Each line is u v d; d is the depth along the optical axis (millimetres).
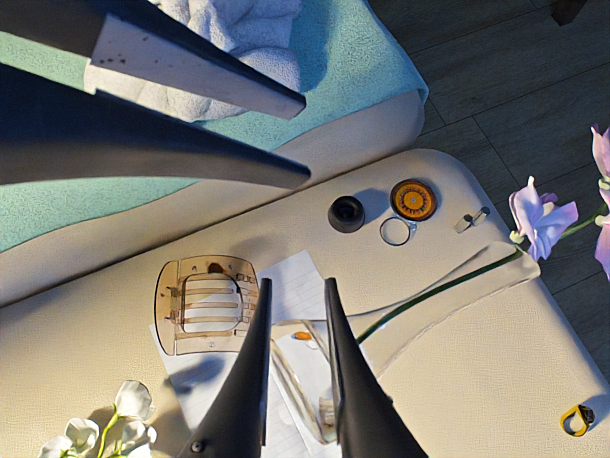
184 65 140
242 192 513
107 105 112
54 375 434
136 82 500
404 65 572
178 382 434
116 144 112
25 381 431
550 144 1267
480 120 1290
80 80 552
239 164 136
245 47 533
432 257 486
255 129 532
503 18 1429
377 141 541
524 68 1360
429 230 497
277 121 537
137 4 129
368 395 139
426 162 531
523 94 1326
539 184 1221
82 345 444
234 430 128
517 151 1256
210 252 482
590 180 1229
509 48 1387
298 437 420
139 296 463
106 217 493
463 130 1276
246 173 142
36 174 112
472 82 1337
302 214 501
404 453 122
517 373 445
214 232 494
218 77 146
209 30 488
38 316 454
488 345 454
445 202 510
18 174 109
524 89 1333
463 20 1422
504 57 1374
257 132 530
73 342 445
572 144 1269
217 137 131
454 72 1348
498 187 1215
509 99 1318
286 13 580
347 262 482
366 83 558
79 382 432
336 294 187
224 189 512
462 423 428
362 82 559
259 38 541
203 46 139
